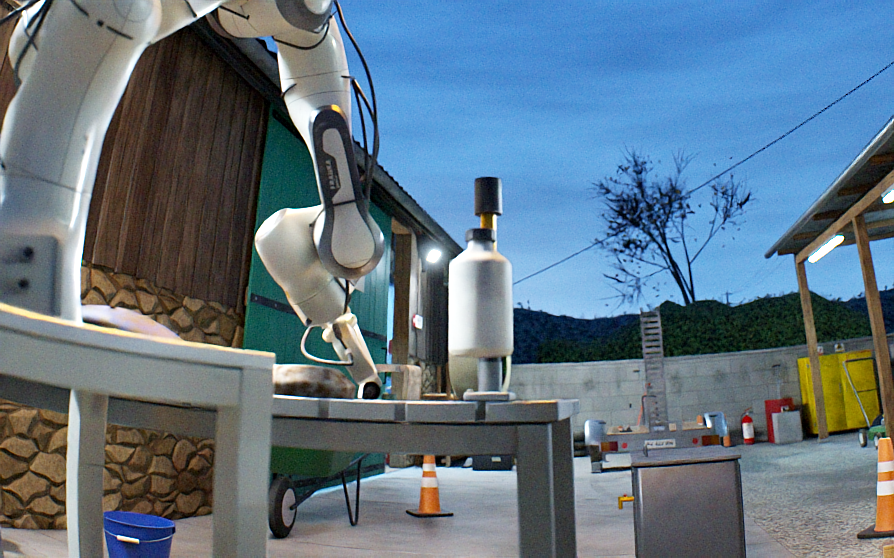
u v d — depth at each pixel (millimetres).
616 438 6551
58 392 877
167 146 3907
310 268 1073
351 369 1024
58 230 629
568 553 1050
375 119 1037
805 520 3280
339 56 1122
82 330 501
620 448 6496
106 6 691
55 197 642
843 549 2485
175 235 3866
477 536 3556
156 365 546
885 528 2590
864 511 3217
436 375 9316
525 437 791
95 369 499
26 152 643
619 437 6552
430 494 4332
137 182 3579
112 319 989
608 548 3138
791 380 9290
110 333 521
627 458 8269
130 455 3068
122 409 859
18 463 2284
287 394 926
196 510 3498
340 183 1038
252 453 585
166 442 3400
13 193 617
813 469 5367
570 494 1102
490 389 864
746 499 4289
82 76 692
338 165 1044
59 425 2626
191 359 574
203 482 3648
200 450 3704
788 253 8861
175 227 3878
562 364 9881
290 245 1064
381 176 6784
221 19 1051
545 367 9902
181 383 558
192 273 3983
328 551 2994
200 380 575
